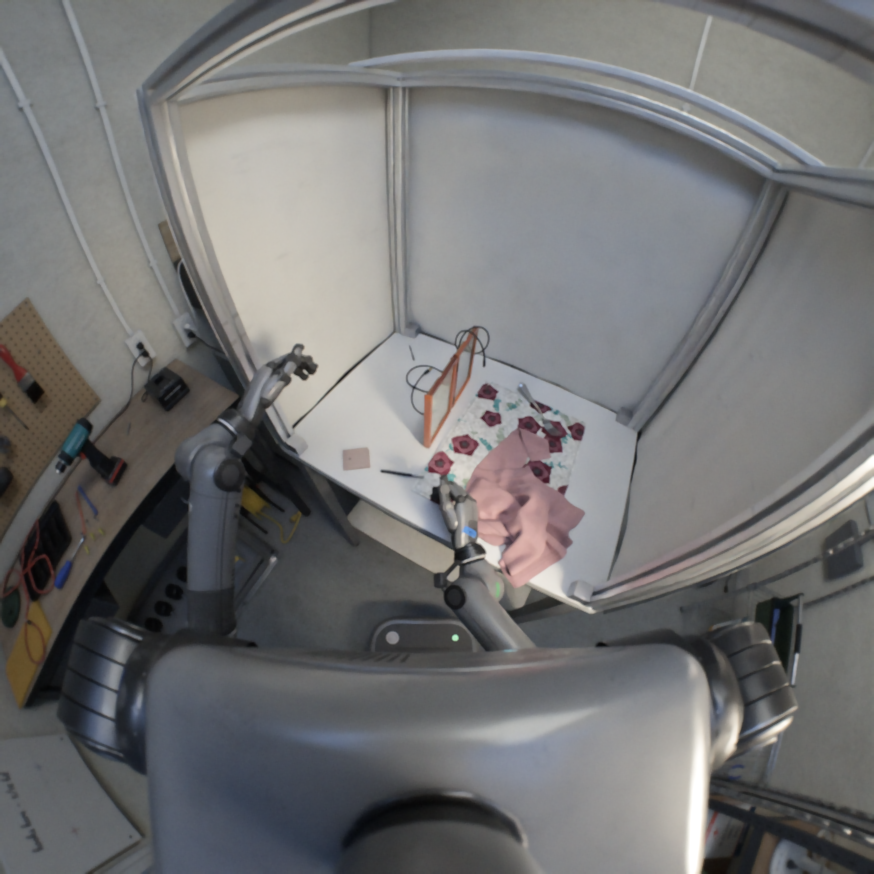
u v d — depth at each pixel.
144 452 0.726
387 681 0.111
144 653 0.113
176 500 0.787
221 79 0.174
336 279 0.705
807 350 0.226
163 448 0.738
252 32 0.073
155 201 0.577
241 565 1.274
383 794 0.071
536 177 0.527
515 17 0.446
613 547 0.654
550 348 0.862
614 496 0.730
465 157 0.550
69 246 0.396
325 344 0.788
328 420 0.827
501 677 0.114
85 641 0.102
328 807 0.065
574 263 0.643
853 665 0.345
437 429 0.807
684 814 0.051
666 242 0.491
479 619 0.456
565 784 0.072
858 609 0.444
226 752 0.071
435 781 0.075
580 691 0.100
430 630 1.091
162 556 1.205
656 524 0.534
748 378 0.374
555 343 0.842
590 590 0.566
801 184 0.154
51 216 0.290
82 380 0.627
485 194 0.610
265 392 0.427
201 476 0.320
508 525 0.642
